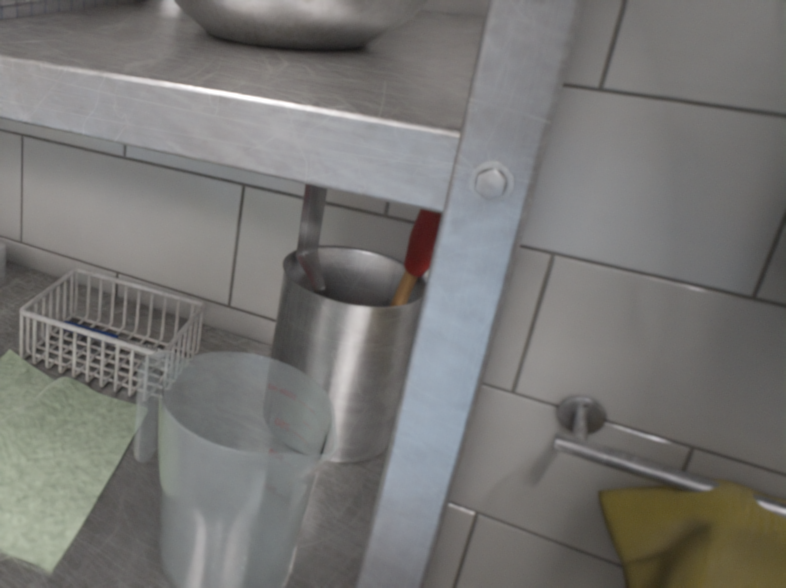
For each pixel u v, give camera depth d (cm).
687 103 61.3
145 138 37.1
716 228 62.5
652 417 69.1
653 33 61.0
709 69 59.7
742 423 65.4
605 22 62.5
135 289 96.1
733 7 57.8
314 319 65.8
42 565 56.7
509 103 28.2
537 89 27.6
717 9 58.4
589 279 68.6
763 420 64.5
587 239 67.8
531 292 71.6
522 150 28.4
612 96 63.7
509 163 28.8
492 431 77.3
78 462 67.5
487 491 79.4
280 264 84.5
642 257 65.9
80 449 69.2
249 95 33.9
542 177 68.3
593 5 62.6
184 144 36.1
